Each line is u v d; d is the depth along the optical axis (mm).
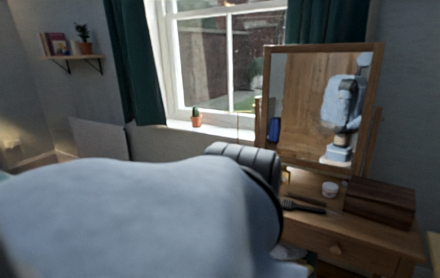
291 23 1134
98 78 2218
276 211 247
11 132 2745
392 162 1246
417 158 1185
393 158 1238
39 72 2710
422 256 757
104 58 2083
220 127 1870
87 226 123
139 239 117
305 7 1062
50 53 2172
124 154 2273
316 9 1042
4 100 2645
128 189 157
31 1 2326
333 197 1052
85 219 128
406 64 1082
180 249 112
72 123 2561
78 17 2070
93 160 207
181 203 144
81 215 131
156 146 2134
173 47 1894
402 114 1154
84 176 171
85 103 2462
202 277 100
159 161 2184
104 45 2028
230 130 1797
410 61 1072
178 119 2096
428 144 1143
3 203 139
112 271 100
